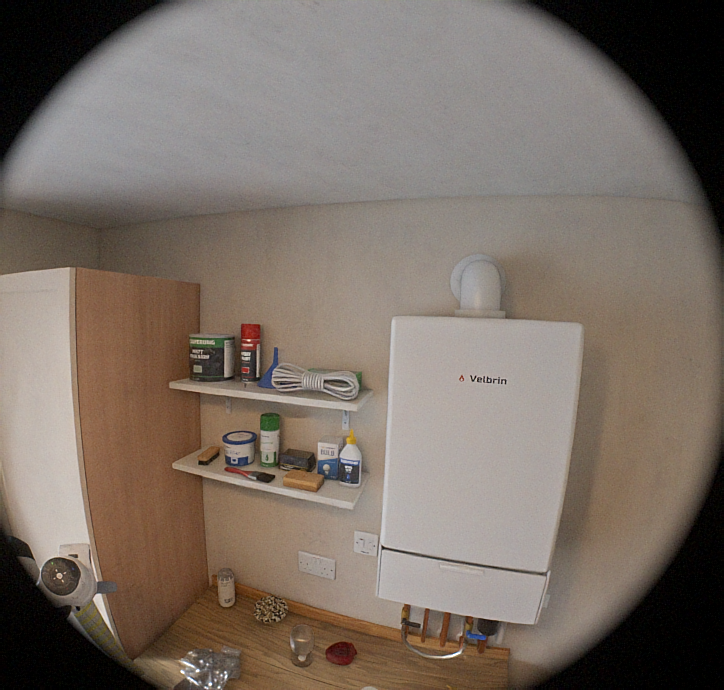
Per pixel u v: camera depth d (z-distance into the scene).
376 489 1.107
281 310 1.166
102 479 0.894
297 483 0.982
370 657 1.033
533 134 0.600
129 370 0.980
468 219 0.967
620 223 0.845
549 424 0.671
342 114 0.585
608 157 0.641
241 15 0.354
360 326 1.086
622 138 0.556
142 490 1.034
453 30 0.371
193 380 1.087
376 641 1.101
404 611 0.964
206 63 0.443
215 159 0.774
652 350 0.842
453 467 0.735
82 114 0.536
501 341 0.689
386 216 1.037
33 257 1.145
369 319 1.075
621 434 0.879
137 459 1.016
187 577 1.232
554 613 0.954
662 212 0.805
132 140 0.661
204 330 1.268
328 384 0.952
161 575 1.102
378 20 0.365
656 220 0.813
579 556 0.927
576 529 0.928
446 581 0.755
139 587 1.003
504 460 0.702
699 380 0.802
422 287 1.020
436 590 0.764
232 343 1.130
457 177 0.838
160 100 0.527
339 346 1.112
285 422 1.191
